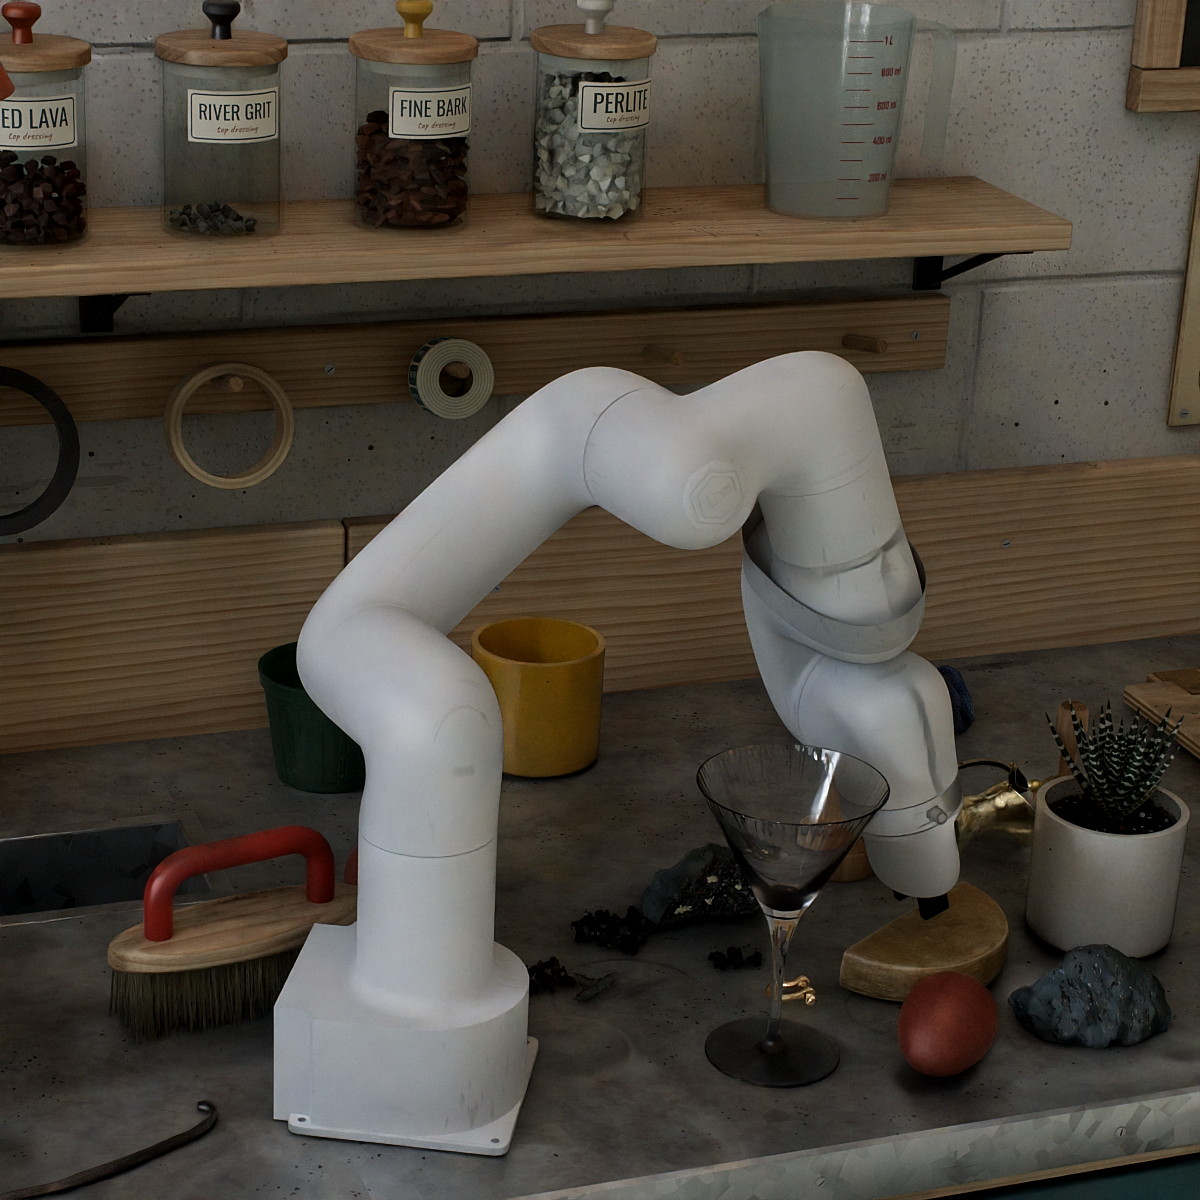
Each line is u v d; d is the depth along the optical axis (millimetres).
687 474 1547
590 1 1945
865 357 2206
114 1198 1529
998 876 1951
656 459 1551
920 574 1678
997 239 2044
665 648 2235
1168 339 2325
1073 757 2011
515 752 2053
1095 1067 1709
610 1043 1710
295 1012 1582
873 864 1777
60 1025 1701
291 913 1720
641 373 2143
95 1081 1642
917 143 2179
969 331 2256
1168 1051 1731
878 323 2199
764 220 2022
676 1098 1653
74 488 2042
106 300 1992
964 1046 1660
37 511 1957
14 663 2048
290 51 1981
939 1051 1655
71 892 1964
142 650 2079
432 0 2003
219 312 2032
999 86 2185
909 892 1760
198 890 1921
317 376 2052
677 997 1768
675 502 1551
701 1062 1693
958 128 2186
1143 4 2187
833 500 1605
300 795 2025
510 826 1992
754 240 1976
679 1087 1665
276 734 2024
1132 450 2352
